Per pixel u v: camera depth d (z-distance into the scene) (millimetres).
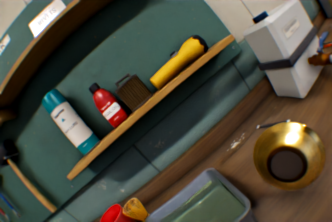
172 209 337
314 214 146
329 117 248
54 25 294
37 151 420
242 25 504
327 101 280
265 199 246
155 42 444
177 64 387
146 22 430
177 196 337
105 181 499
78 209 496
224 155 458
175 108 505
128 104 383
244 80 534
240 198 228
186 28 453
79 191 487
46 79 398
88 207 502
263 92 522
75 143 365
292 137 194
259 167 254
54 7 294
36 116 406
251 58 527
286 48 317
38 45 301
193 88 483
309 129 179
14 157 402
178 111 508
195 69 366
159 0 424
